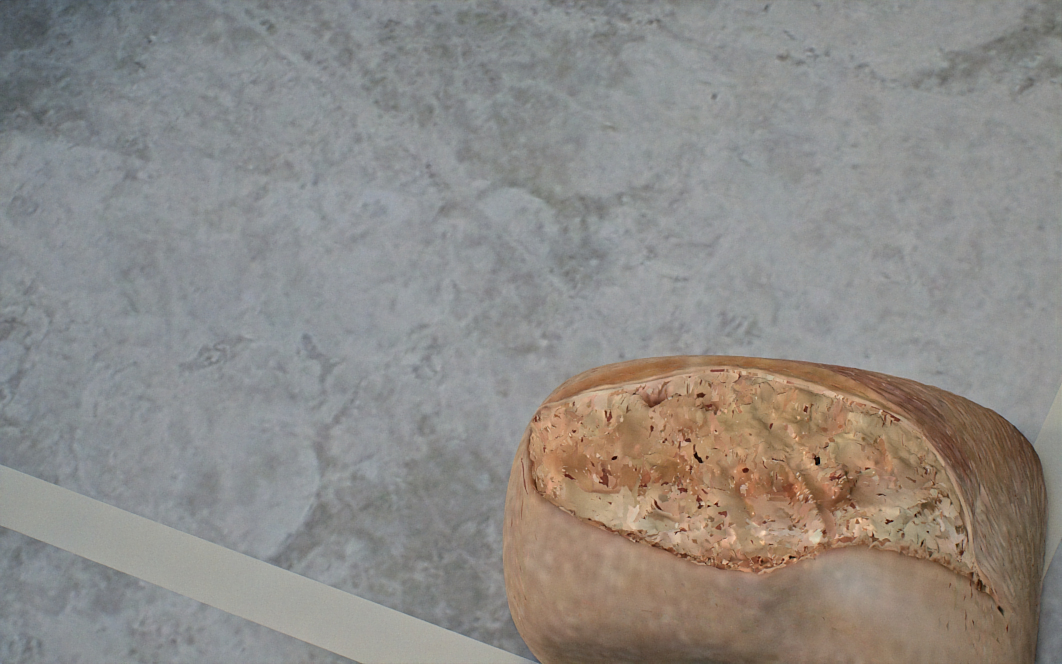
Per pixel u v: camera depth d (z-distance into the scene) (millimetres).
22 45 957
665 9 894
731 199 853
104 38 949
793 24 878
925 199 835
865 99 858
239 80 925
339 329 868
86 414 877
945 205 833
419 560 822
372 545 828
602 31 896
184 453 861
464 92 899
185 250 898
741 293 836
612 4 900
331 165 899
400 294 868
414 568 821
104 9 955
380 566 824
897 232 832
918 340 813
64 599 847
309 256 884
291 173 901
